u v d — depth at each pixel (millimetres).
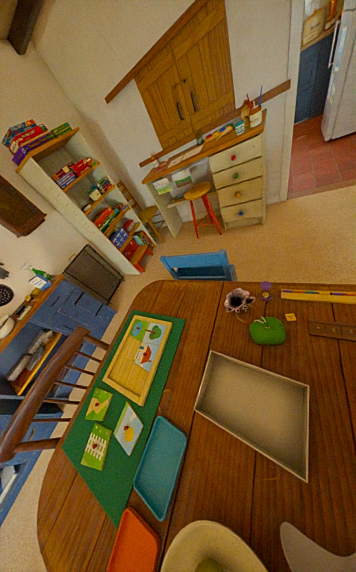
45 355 1390
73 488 476
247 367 454
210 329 576
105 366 684
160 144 1786
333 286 482
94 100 1683
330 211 1485
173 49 1225
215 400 444
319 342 420
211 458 384
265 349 465
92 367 1660
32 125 1251
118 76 1472
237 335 522
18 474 1247
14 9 1187
